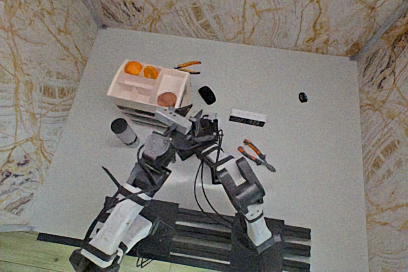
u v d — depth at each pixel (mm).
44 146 1064
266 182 1096
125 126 966
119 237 597
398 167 905
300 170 1113
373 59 1156
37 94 981
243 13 1145
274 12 1114
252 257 957
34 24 916
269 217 1048
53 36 1023
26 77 914
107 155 1135
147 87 999
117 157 1132
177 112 684
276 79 1265
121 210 601
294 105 1218
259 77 1269
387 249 901
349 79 1265
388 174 951
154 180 607
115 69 1284
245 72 1278
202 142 933
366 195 1065
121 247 691
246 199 680
